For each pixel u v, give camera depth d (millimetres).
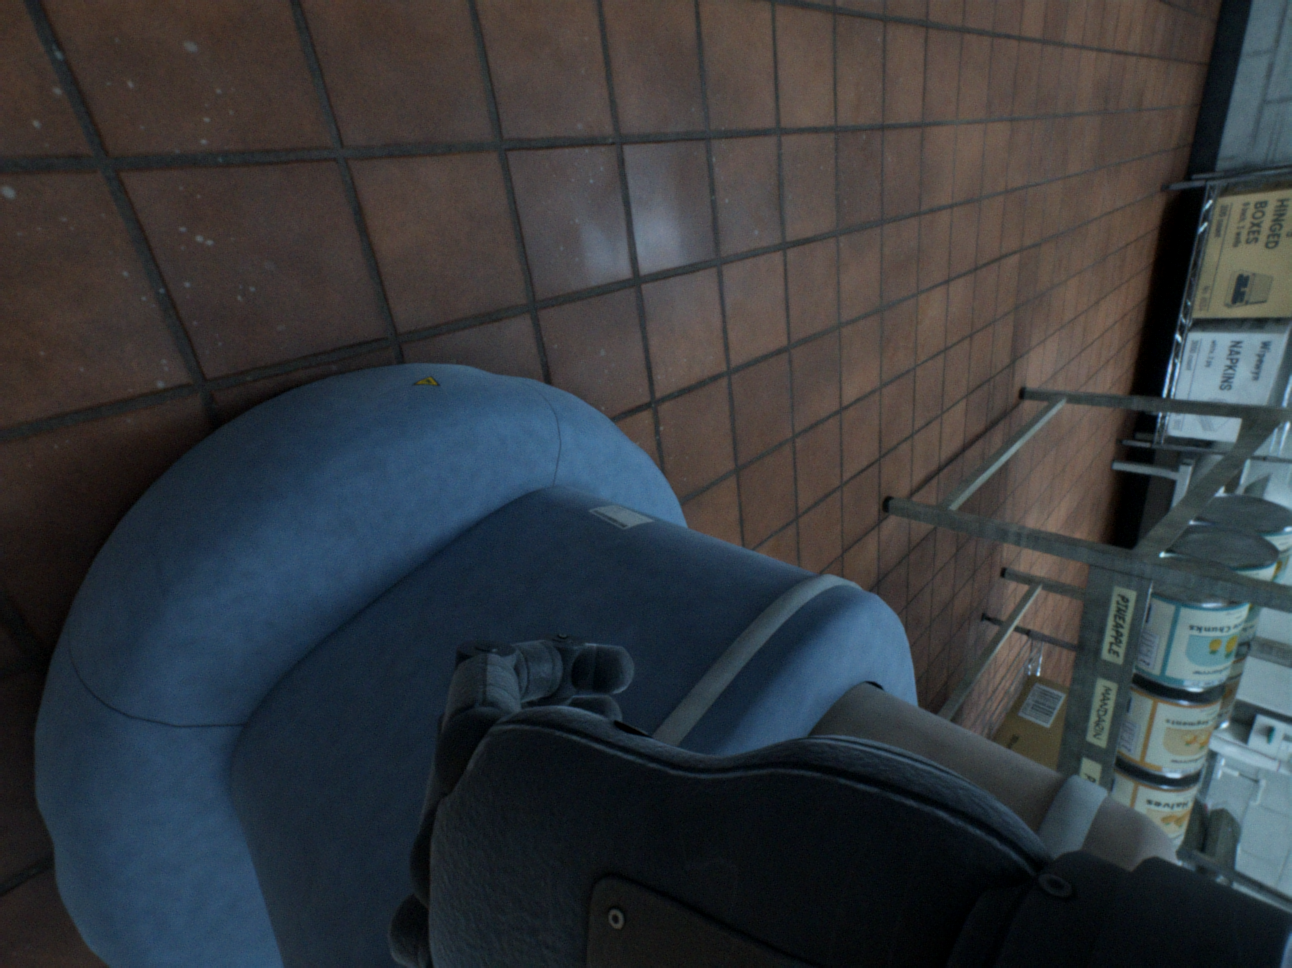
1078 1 1566
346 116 505
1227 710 1174
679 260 792
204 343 469
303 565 376
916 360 1328
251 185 471
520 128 610
